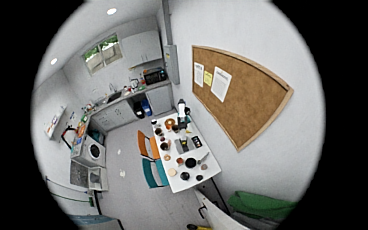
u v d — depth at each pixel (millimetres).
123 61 1540
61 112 611
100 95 1806
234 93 417
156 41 1295
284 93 132
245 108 371
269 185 192
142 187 1253
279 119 185
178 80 1302
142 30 1160
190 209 933
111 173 1382
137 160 1648
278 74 135
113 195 1014
